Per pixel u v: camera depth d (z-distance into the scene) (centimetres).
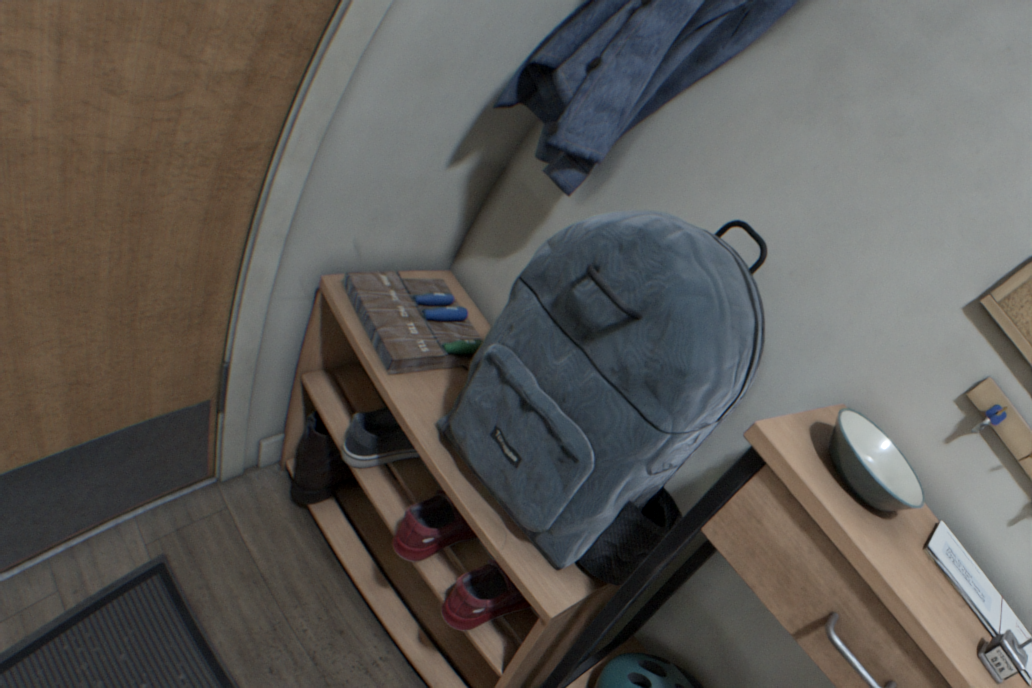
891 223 61.5
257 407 57.9
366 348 54.9
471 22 33.6
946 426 72.8
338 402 65.5
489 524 63.7
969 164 55.8
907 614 55.4
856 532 54.4
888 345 69.4
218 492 58.2
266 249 37.4
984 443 72.6
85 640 30.7
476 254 73.2
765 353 73.4
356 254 54.3
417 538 66.8
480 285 76.1
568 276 48.1
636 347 51.5
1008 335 64.0
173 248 23.5
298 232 41.0
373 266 59.6
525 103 49.7
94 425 25.9
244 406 53.9
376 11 21.7
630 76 45.6
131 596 39.6
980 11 44.2
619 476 61.4
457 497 61.2
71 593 29.2
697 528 57.7
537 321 51.3
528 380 53.5
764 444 50.7
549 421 55.4
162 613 44.6
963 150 55.0
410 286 64.5
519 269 73.5
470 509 62.0
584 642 69.5
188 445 47.0
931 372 69.9
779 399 76.1
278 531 68.4
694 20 43.6
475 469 60.4
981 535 78.7
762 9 46.1
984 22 45.0
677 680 85.5
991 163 55.1
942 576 66.8
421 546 68.7
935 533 70.2
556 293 49.7
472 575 71.9
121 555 38.7
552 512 62.1
